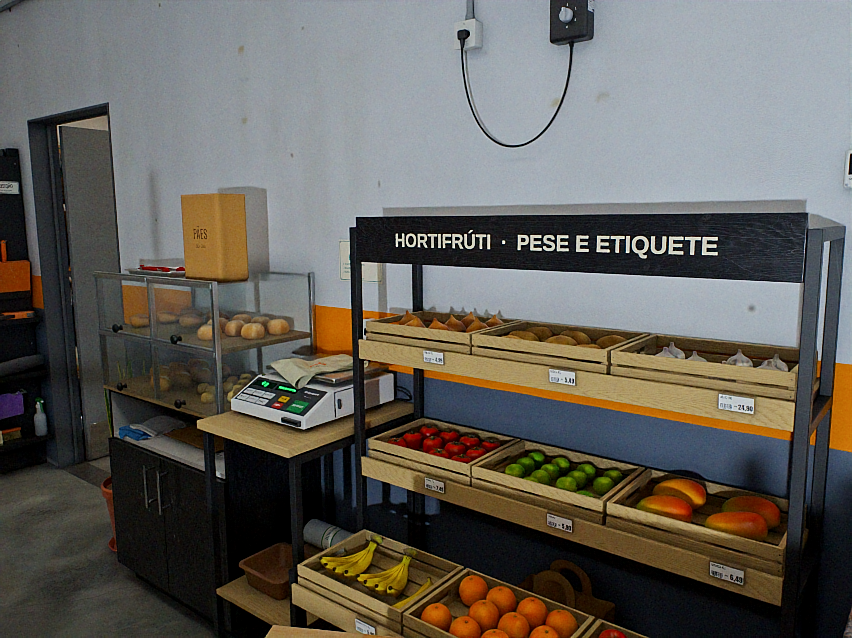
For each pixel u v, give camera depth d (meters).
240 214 2.341
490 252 1.658
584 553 1.949
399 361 1.887
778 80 1.505
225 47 2.697
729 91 1.570
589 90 1.779
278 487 2.468
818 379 1.501
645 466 1.804
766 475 1.617
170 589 2.590
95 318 4.246
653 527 1.562
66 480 3.978
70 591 2.791
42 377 4.176
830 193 1.468
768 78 1.517
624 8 1.698
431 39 2.074
